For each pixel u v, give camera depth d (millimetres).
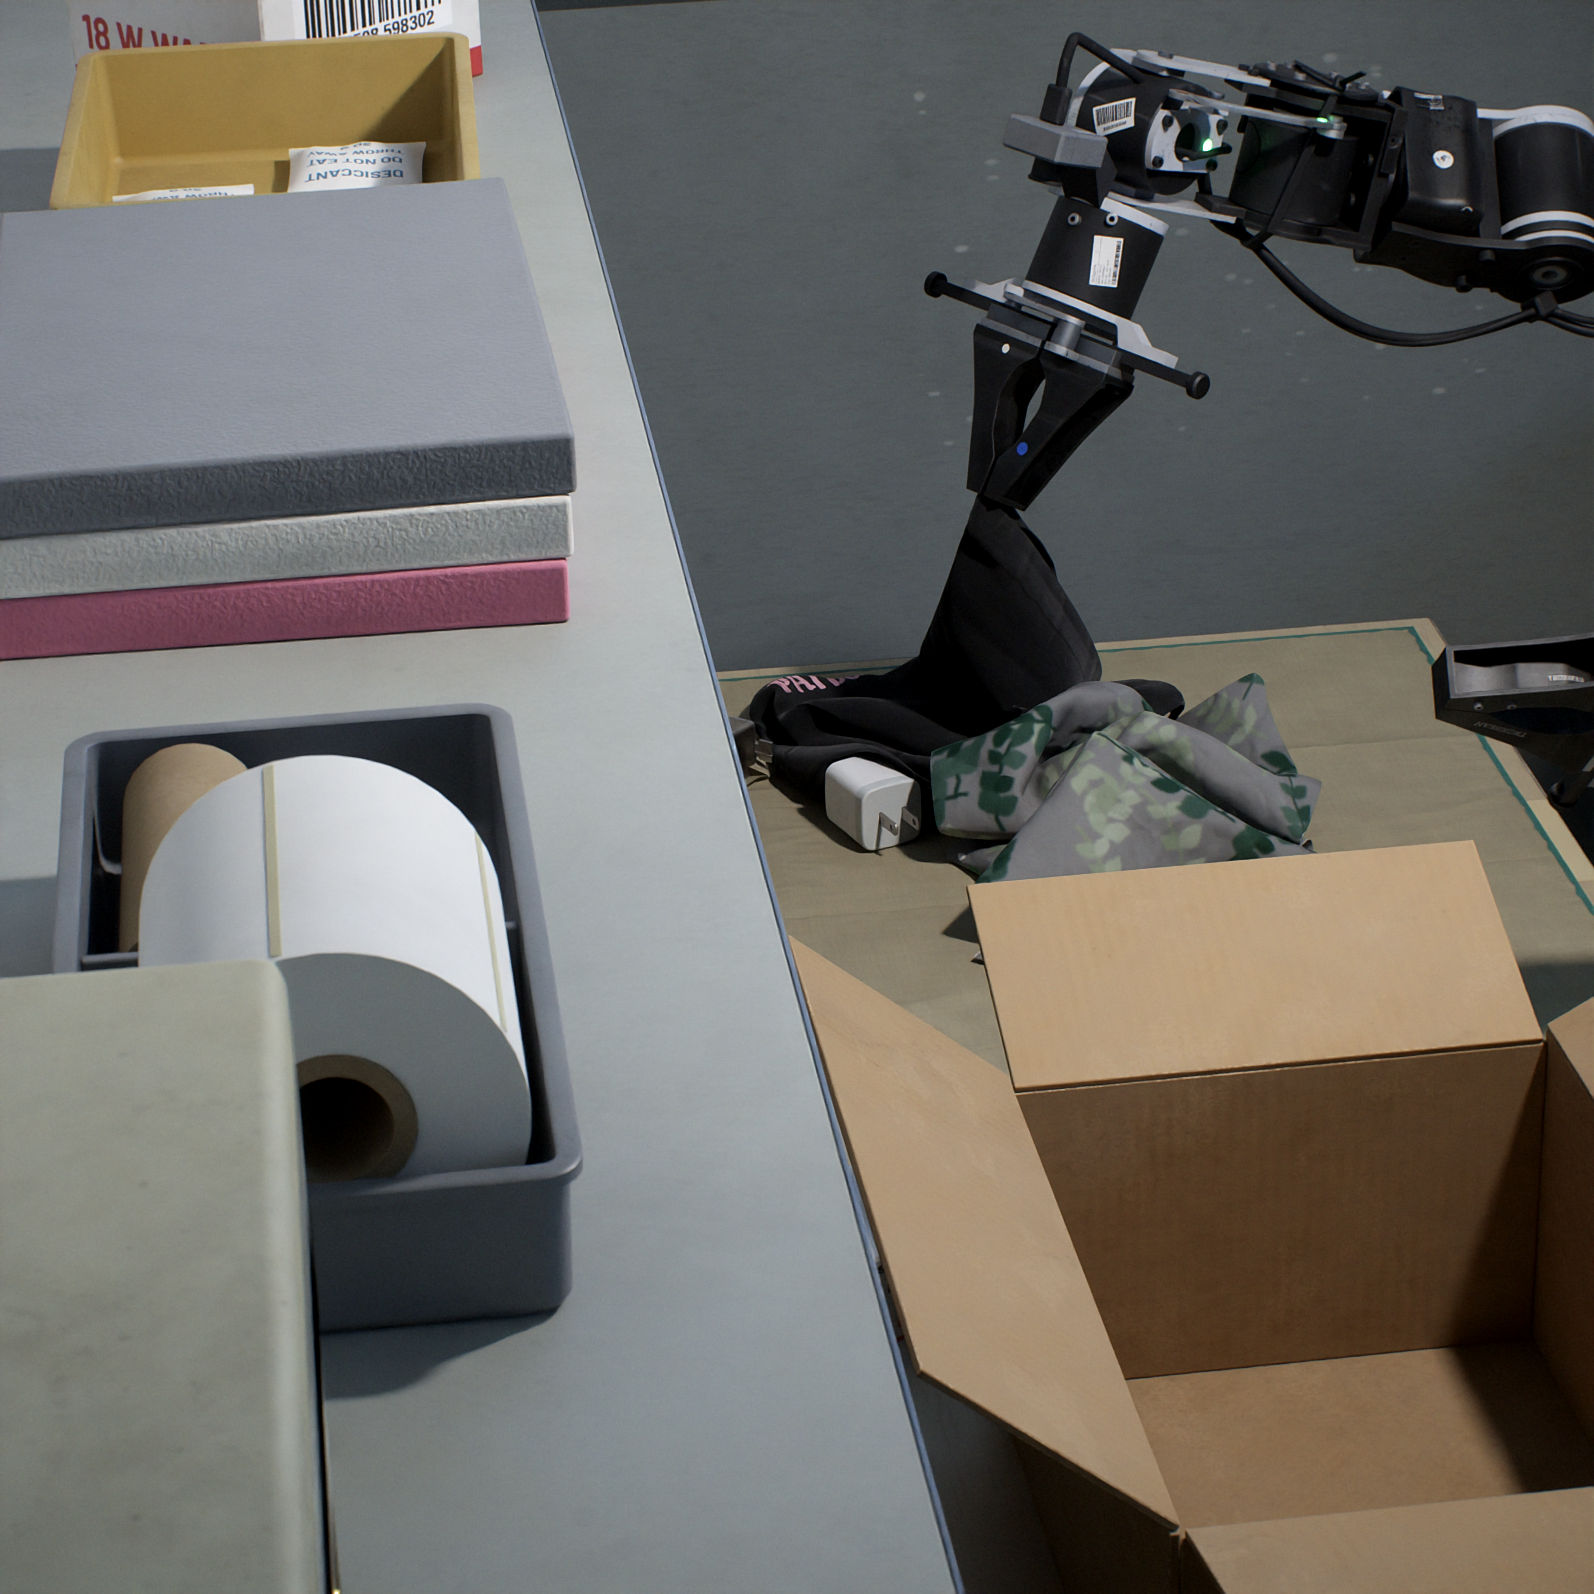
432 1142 977
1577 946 2059
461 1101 973
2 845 1215
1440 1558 1367
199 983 829
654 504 1427
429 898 993
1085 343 2140
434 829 1031
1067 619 2211
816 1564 899
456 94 1709
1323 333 2928
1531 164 2188
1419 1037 1689
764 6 2790
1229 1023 1693
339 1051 965
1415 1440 1688
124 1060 803
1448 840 2163
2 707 1299
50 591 1322
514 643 1329
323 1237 970
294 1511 674
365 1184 965
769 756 2247
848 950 2080
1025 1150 1608
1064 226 2137
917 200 2857
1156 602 2999
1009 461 2153
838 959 2072
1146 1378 1733
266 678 1312
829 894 2133
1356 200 2174
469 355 1386
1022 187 2861
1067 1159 1686
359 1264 974
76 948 1073
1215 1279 1718
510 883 1122
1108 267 2131
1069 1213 1696
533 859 1108
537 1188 967
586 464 1462
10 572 1318
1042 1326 1467
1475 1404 1709
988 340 2173
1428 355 2943
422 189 1543
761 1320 983
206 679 1313
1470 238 2168
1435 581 3016
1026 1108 1673
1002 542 2169
